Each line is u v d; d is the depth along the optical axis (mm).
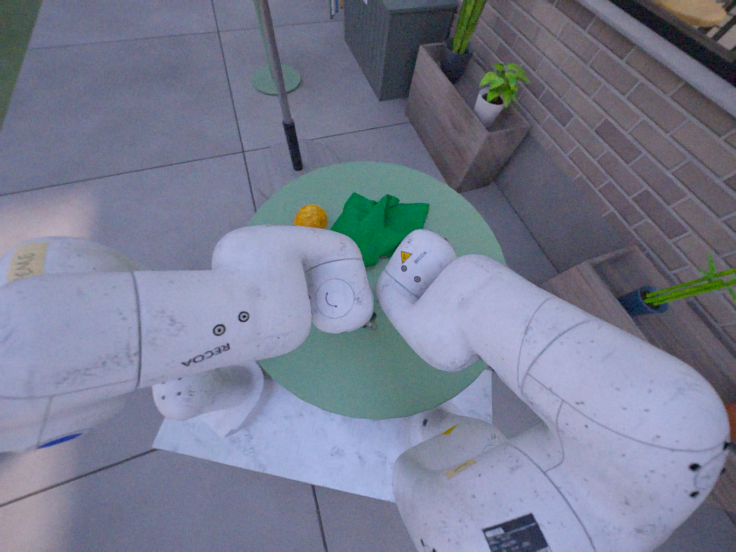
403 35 1581
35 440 165
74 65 1889
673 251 934
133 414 1010
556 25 1091
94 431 980
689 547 939
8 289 124
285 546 878
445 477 189
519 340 175
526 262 1408
